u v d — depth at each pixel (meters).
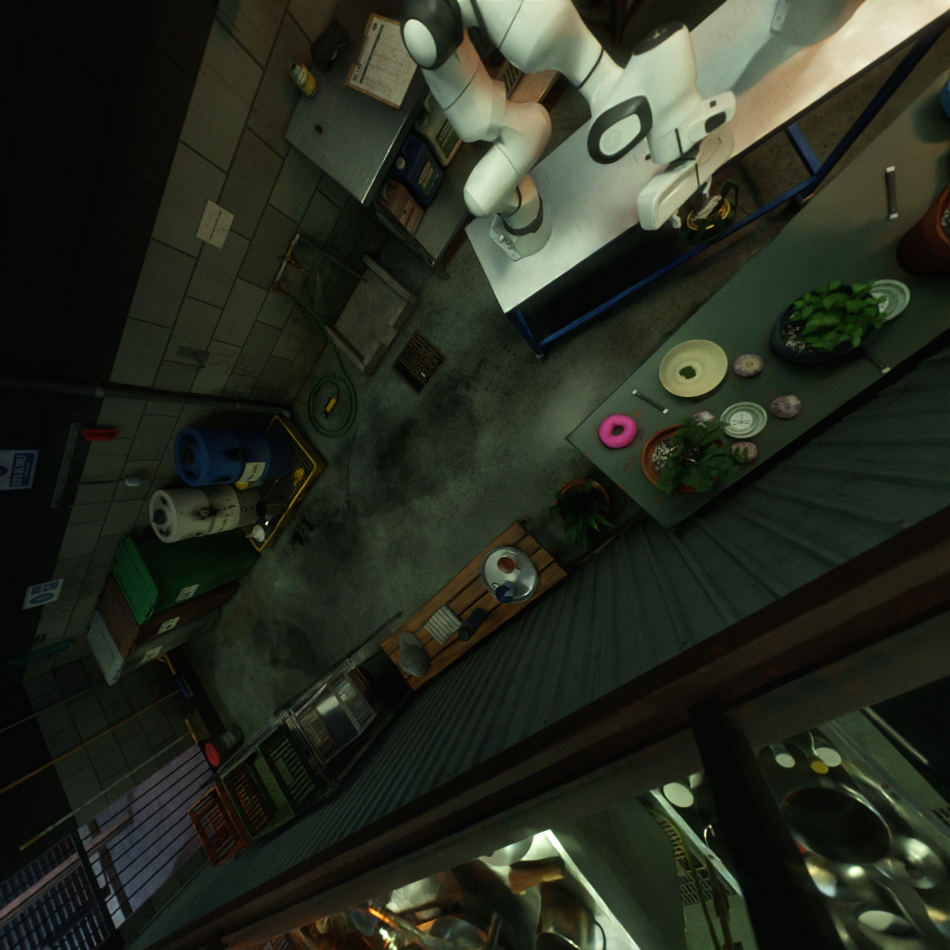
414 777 1.127
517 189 0.948
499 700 1.114
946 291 0.752
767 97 0.892
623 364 1.757
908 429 0.702
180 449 2.292
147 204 1.427
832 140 1.357
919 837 0.871
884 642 0.432
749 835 0.357
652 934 1.308
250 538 3.111
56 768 2.979
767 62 0.886
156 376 1.967
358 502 2.655
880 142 0.773
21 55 1.019
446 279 2.139
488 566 1.729
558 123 1.783
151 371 1.928
